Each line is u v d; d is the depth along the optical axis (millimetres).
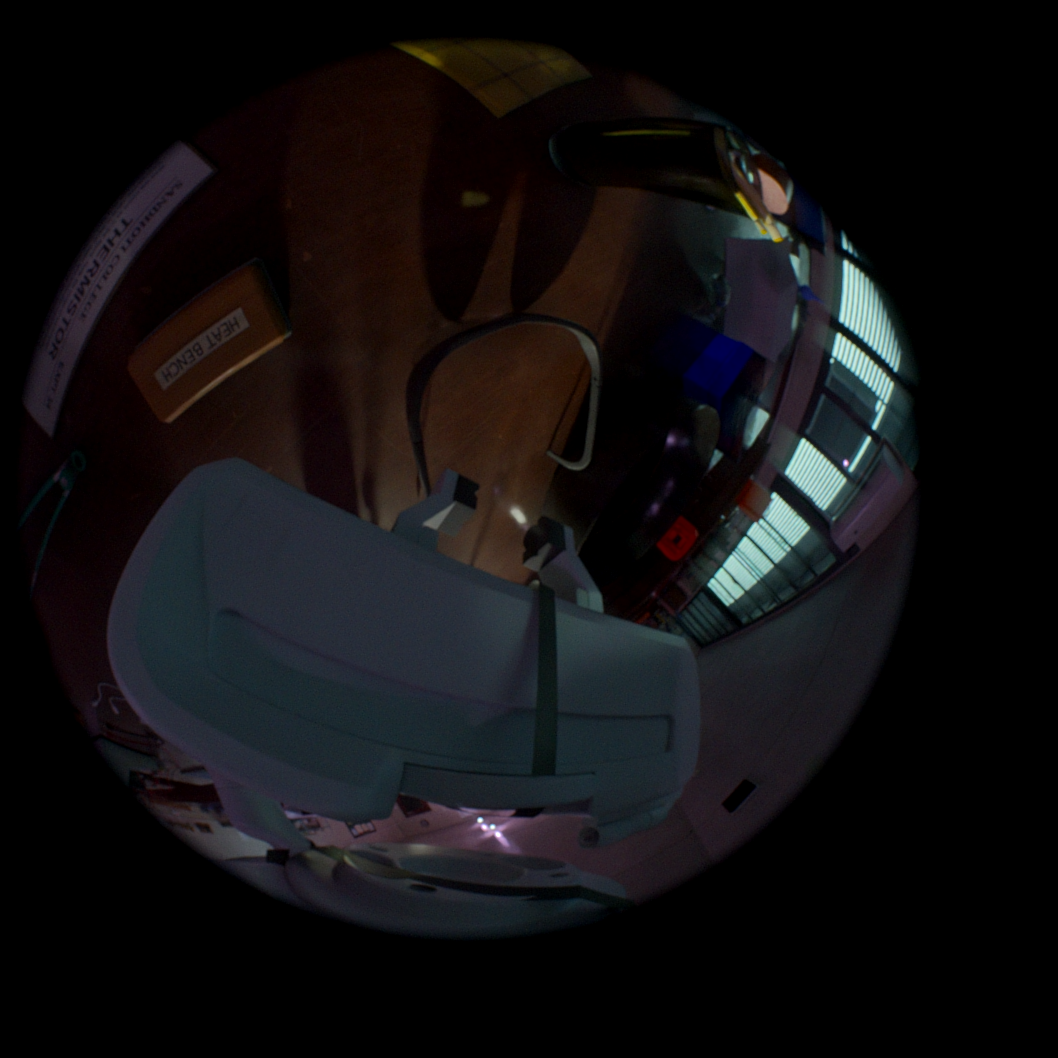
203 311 109
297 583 66
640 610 1744
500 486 360
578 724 74
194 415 163
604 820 60
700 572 1877
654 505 558
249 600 58
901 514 670
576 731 72
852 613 1098
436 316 212
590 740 71
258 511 71
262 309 128
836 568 1779
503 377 274
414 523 103
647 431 303
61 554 115
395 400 239
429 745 57
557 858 1895
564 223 199
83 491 122
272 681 51
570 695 77
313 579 69
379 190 136
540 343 269
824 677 1049
